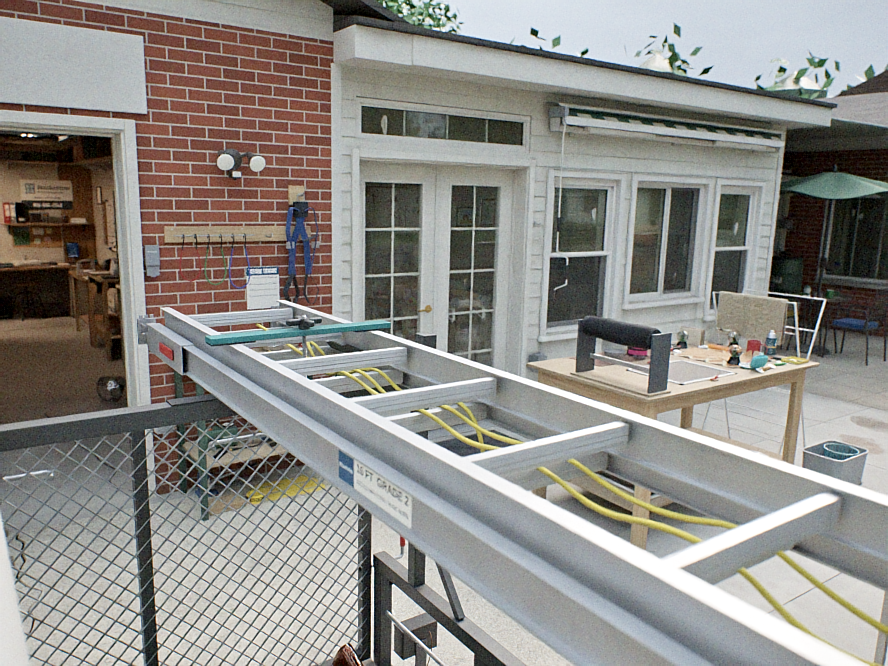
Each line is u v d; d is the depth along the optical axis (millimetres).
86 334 9046
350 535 3855
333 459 1071
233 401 1435
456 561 822
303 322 1576
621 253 6298
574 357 4371
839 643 3001
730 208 7493
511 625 3074
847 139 10011
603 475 4160
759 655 544
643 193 6667
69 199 10477
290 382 1257
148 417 1414
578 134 5754
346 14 4437
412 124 7904
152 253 4017
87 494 4296
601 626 639
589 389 3872
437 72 4707
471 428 5681
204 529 3884
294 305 2033
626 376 3936
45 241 10386
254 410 1338
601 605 641
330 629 3016
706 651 583
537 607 710
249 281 4389
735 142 6751
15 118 3538
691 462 973
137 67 3821
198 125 4069
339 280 4745
